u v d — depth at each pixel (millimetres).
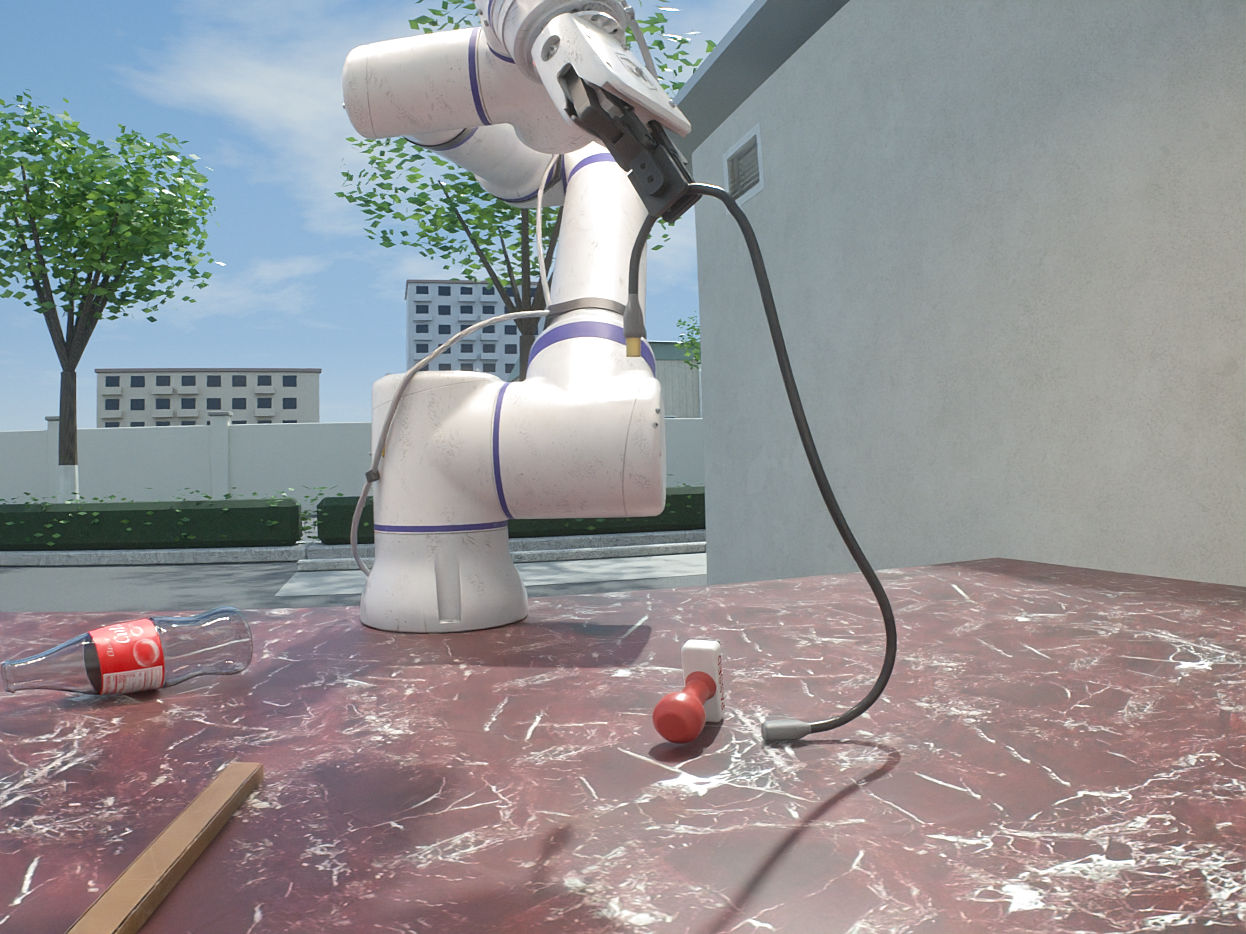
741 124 3756
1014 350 2100
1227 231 1388
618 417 828
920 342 2528
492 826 359
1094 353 1811
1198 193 1450
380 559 873
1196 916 215
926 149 2413
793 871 303
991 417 2209
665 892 293
